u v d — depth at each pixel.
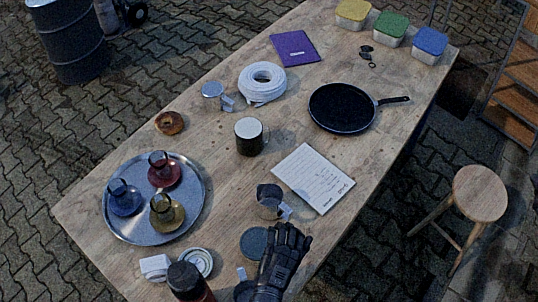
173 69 2.628
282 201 1.022
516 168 2.036
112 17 2.822
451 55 1.495
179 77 2.573
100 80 2.606
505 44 2.812
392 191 1.990
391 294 1.645
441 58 1.480
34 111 2.456
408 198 1.954
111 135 2.283
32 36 3.087
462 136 2.196
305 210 1.082
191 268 0.716
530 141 2.072
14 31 3.205
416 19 2.972
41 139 2.288
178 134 1.264
